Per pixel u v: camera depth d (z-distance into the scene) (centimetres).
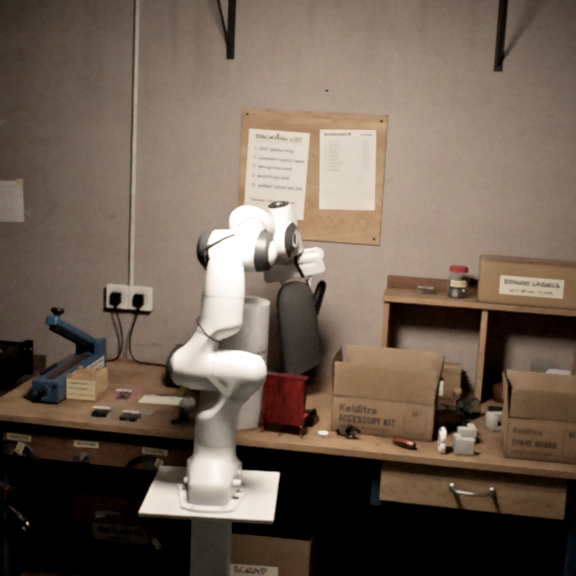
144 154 379.3
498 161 359.2
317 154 367.9
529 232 361.5
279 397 309.8
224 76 369.8
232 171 375.0
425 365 331.8
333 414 317.0
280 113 367.6
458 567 359.4
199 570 273.7
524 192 359.5
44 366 396.9
